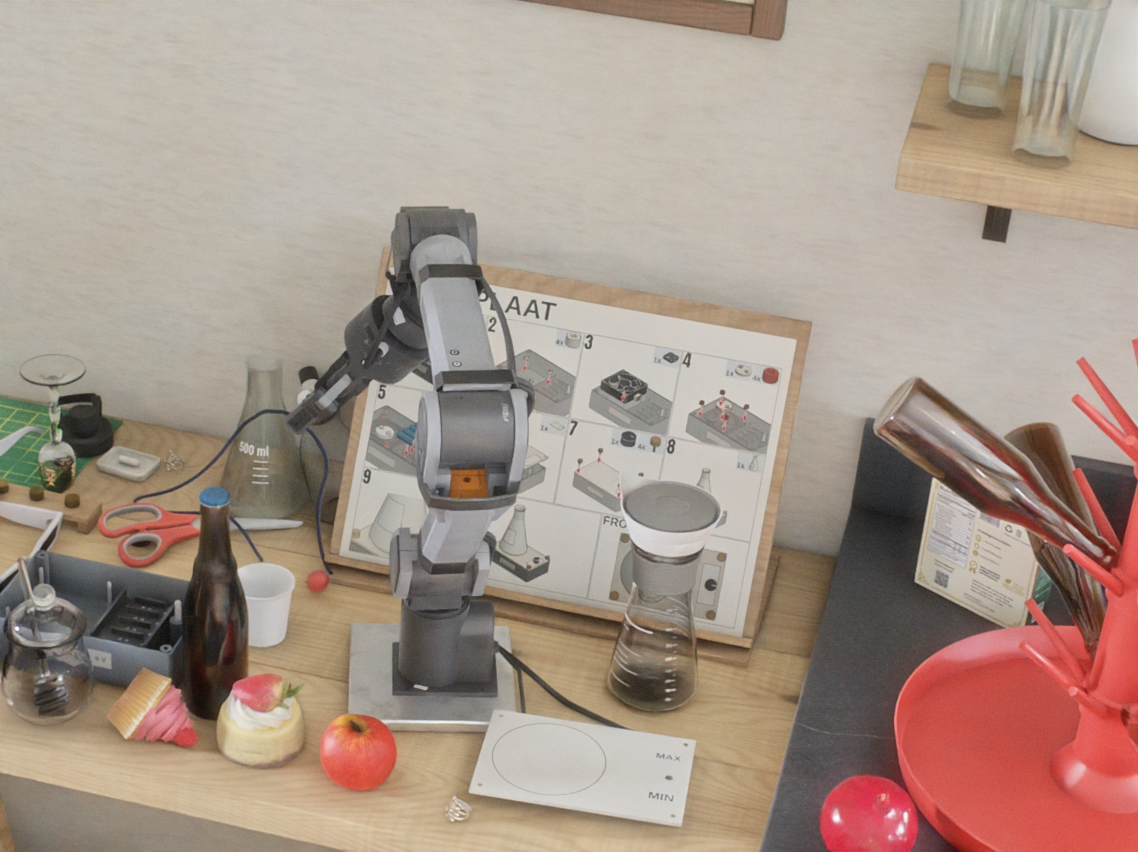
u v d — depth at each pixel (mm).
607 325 2239
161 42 2312
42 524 2312
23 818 2895
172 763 2015
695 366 2223
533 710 2121
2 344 2544
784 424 2208
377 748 1973
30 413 2525
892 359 2278
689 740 2063
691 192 2245
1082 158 1938
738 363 2215
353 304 2404
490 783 1989
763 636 2254
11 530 2322
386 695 2104
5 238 2475
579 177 2268
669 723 2119
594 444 2242
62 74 2359
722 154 2217
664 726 2114
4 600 2139
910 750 1987
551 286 2249
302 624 2215
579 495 2245
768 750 2094
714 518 2054
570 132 2246
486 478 1870
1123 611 1857
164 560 2295
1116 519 2279
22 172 2428
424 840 1952
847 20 2121
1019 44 2091
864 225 2216
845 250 2234
